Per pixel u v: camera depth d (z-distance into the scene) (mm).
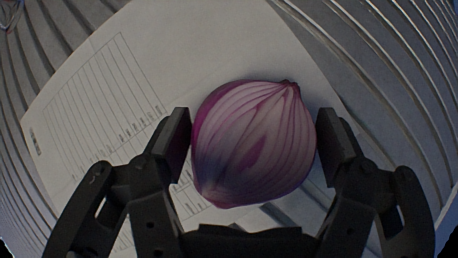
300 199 146
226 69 154
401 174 58
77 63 166
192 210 152
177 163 95
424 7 141
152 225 53
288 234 51
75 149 162
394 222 59
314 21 151
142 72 160
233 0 157
